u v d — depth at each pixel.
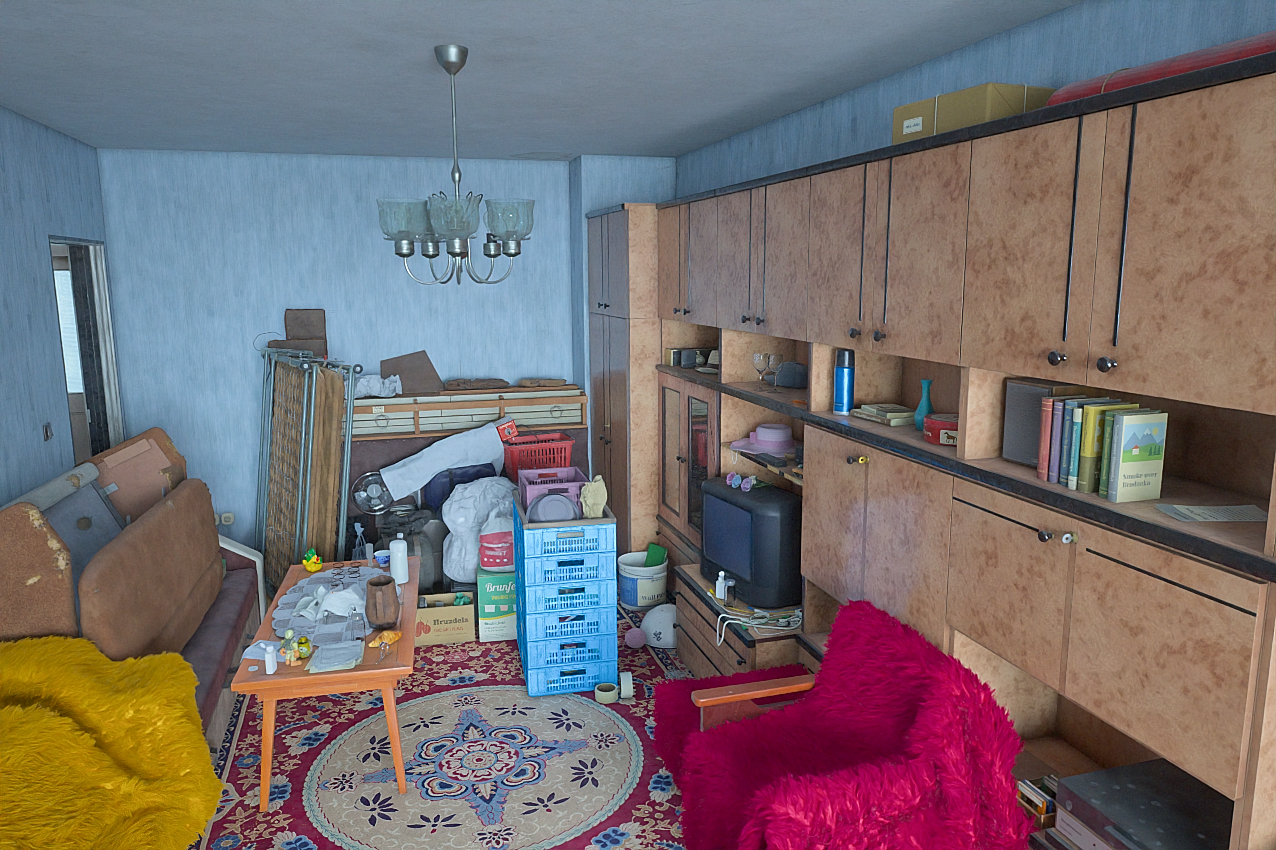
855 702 2.589
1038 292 2.099
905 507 2.687
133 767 2.473
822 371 3.270
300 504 4.468
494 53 3.002
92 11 2.491
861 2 2.459
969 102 2.506
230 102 3.826
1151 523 1.814
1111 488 1.982
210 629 3.706
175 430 5.535
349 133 4.699
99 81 3.392
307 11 2.505
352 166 5.582
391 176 5.657
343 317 5.711
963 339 2.377
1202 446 2.147
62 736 2.290
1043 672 2.152
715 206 4.035
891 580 2.784
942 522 2.511
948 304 2.431
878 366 3.333
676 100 3.854
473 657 4.287
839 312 3.006
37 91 3.568
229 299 5.504
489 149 5.350
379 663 3.081
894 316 2.688
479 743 3.505
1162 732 1.825
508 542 4.413
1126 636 1.902
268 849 2.869
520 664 4.207
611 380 5.290
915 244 2.564
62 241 4.525
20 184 4.016
